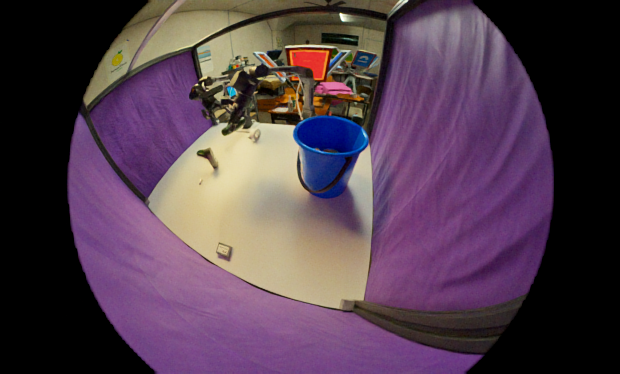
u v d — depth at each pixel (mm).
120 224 73
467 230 105
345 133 578
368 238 500
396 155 428
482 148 90
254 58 2874
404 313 122
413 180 297
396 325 121
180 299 71
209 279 211
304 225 539
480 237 78
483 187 89
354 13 326
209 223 522
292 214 568
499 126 53
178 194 611
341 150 649
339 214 569
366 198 617
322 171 476
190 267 198
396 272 255
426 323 74
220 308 109
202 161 787
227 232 504
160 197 589
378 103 696
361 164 758
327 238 506
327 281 405
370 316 208
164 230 355
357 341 107
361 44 3841
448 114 162
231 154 818
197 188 643
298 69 545
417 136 292
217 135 992
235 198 611
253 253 460
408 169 328
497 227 54
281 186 658
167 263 131
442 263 131
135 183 458
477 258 71
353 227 532
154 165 610
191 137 919
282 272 423
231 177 693
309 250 477
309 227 534
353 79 3343
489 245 59
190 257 268
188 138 887
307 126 550
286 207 588
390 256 321
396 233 324
